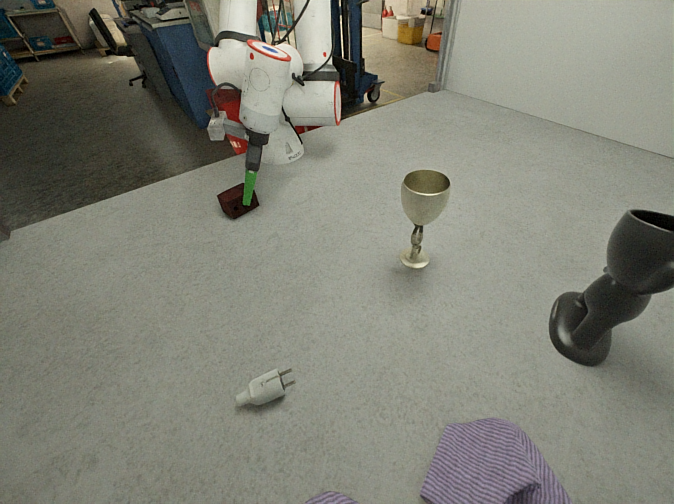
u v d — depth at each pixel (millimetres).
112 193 2352
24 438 402
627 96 852
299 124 837
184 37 2661
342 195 773
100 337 507
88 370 466
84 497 355
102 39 5779
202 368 461
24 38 5920
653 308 503
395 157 902
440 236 649
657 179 766
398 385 431
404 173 836
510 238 635
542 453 367
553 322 479
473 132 1000
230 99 2628
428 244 633
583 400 407
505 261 590
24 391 447
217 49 613
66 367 471
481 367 444
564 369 437
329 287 562
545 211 694
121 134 3162
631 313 378
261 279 583
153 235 691
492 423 385
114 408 425
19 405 433
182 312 536
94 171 2616
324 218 709
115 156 2805
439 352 463
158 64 3609
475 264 588
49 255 657
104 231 708
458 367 446
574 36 885
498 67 1096
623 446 369
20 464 381
